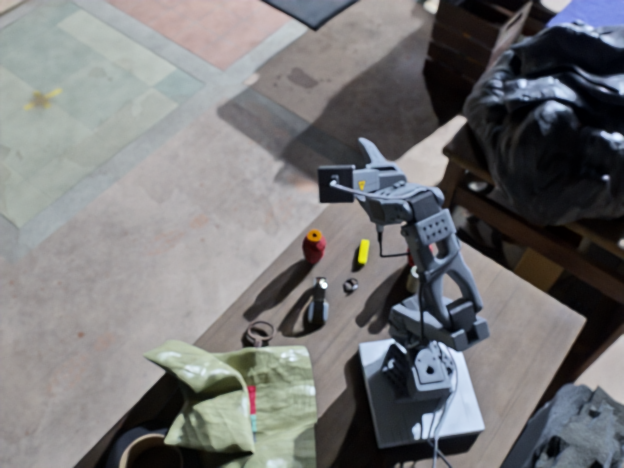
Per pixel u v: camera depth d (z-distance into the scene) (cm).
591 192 132.1
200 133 233.5
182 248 204.5
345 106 243.1
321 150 229.9
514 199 141.8
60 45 260.3
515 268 185.3
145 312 191.1
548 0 273.7
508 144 139.1
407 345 82.0
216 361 87.6
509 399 90.9
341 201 71.7
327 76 252.7
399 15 276.2
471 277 71.9
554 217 137.5
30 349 183.4
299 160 227.0
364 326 97.0
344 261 103.7
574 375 177.4
